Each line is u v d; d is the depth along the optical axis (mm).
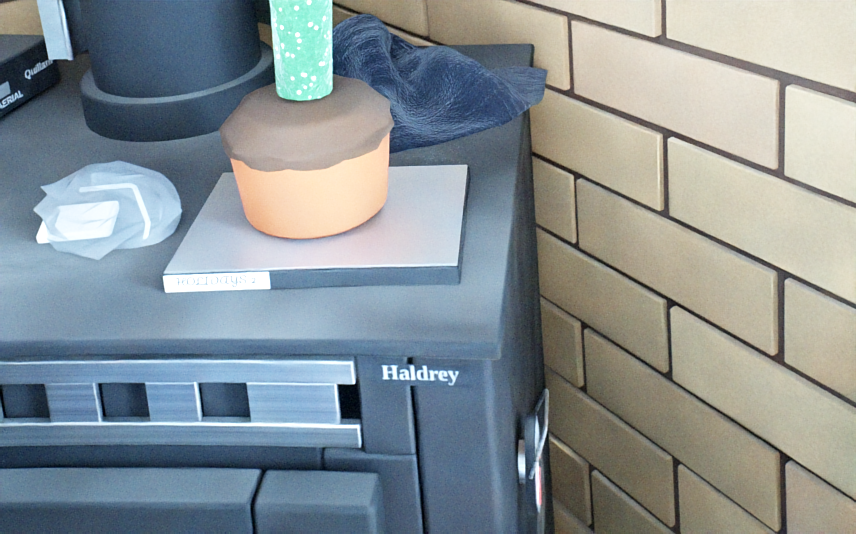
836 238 837
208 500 635
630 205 1020
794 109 835
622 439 1122
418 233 689
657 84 951
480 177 787
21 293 692
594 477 1180
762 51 847
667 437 1063
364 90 714
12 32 1236
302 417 647
